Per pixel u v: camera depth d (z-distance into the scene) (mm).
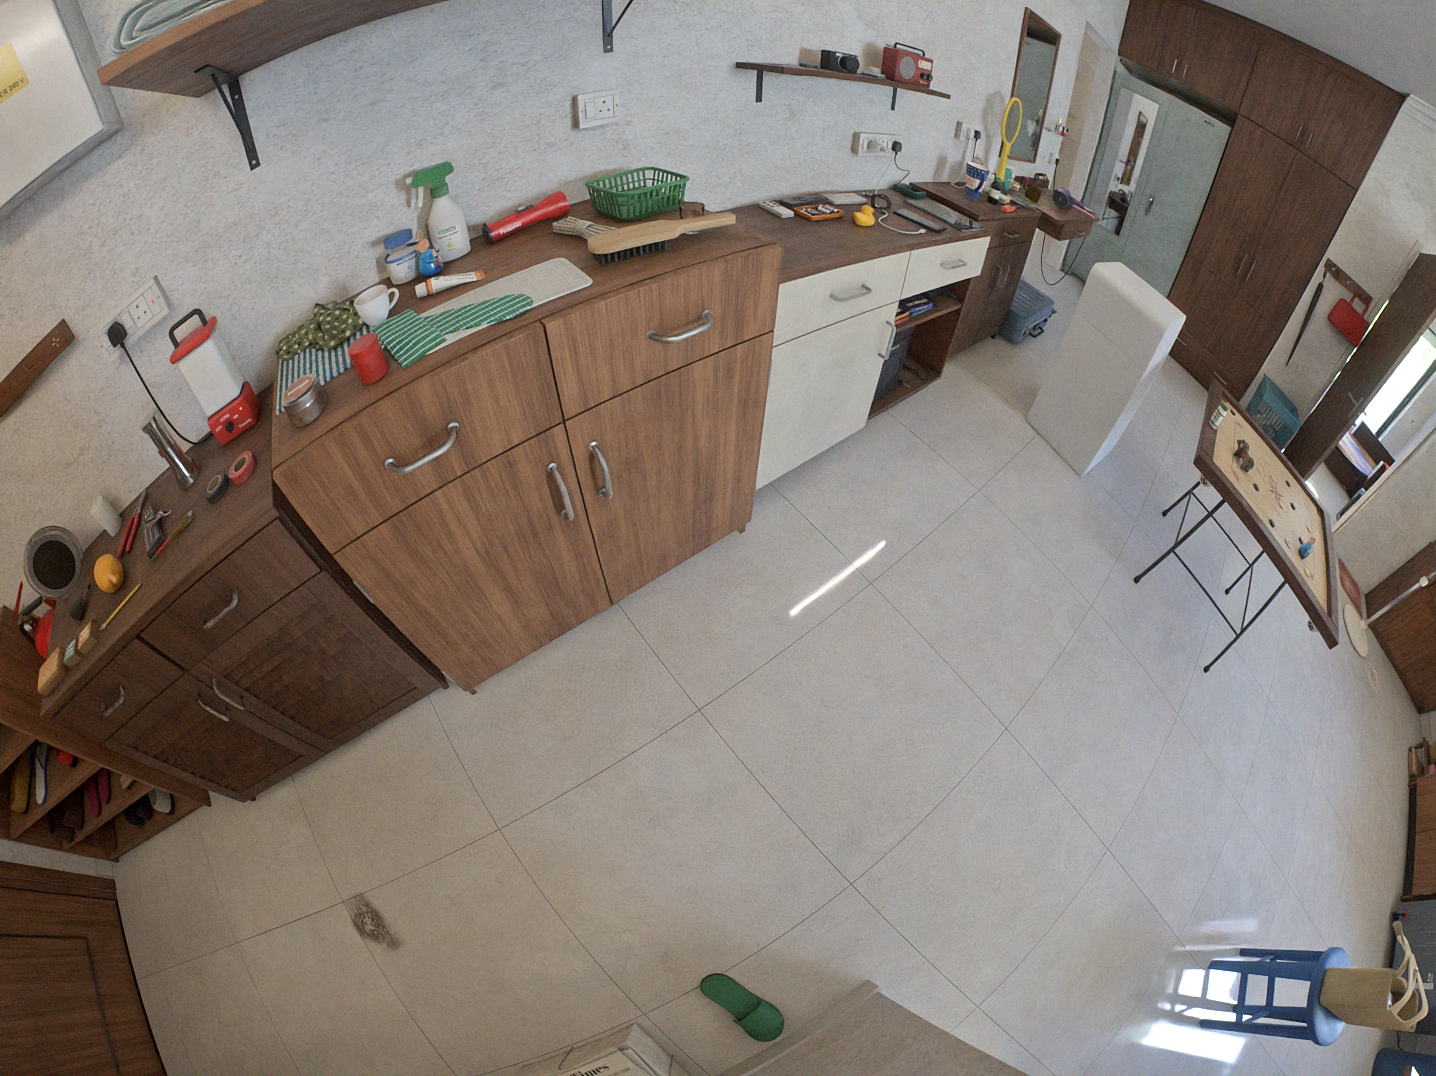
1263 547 806
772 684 1314
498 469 820
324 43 371
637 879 1012
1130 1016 541
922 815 1090
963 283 1584
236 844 849
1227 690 1153
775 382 1264
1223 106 1038
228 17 125
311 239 658
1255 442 1075
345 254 737
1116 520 1637
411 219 787
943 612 1428
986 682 1294
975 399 1992
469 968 810
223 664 660
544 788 1136
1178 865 820
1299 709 1004
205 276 521
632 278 758
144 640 486
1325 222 840
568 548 1083
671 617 1422
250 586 638
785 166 1236
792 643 1380
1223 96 976
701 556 1534
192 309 537
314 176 568
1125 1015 550
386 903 879
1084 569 1506
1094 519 1637
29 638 364
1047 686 1271
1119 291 1228
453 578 916
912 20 925
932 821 1077
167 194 350
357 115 535
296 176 539
